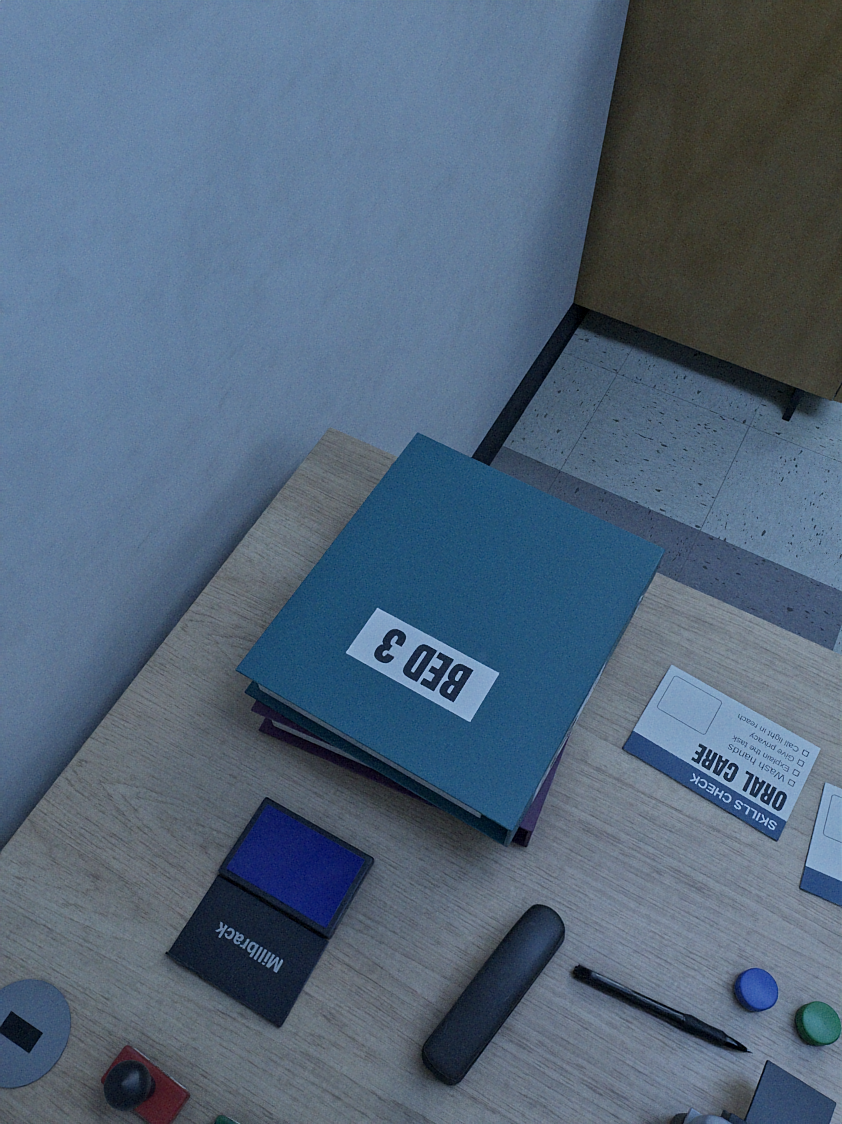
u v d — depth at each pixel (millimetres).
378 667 782
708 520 1874
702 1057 723
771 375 1934
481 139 1195
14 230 583
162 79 643
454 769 737
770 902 783
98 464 762
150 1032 729
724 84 1528
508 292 1583
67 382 686
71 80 574
